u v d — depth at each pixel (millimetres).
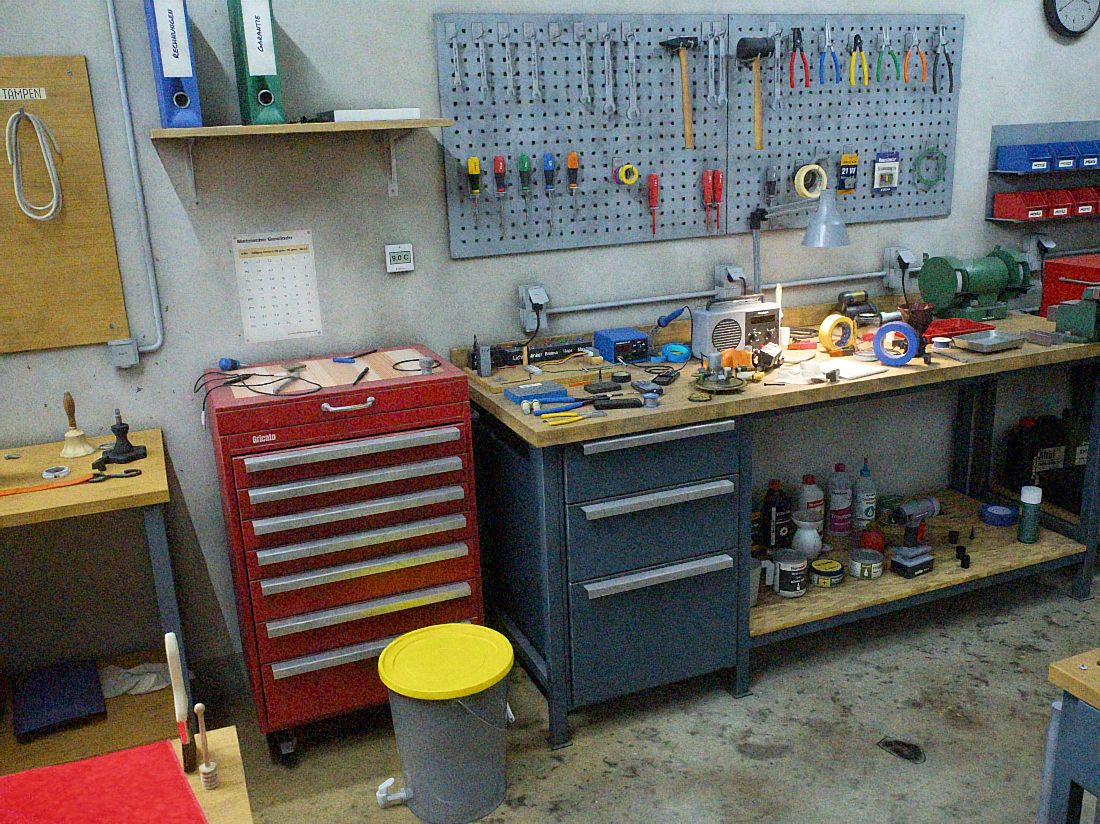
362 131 2710
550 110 2881
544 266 3007
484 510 3045
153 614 2816
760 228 3245
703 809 2400
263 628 2452
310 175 2687
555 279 3031
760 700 2839
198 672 2909
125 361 2572
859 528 3256
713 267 3230
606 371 2826
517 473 2755
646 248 3122
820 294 3416
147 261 2567
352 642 2552
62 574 2696
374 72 2684
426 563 2576
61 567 2691
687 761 2582
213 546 2834
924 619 3252
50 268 2492
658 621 2666
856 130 3293
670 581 2648
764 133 3165
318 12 2595
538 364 2942
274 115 2333
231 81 2557
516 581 2906
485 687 2275
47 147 2381
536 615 2778
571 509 2479
